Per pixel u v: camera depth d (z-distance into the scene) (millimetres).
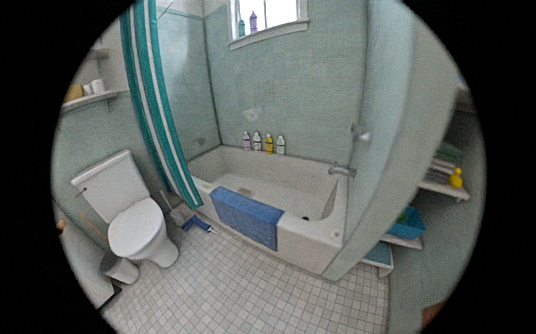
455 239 230
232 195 781
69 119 332
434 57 99
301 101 939
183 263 757
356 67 627
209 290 621
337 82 741
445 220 308
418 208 526
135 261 695
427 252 353
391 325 319
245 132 1326
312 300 562
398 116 205
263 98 1077
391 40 193
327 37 602
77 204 445
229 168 1663
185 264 752
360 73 634
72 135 372
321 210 1067
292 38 702
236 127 1399
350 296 538
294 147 1178
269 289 639
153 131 752
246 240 923
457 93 177
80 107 373
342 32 541
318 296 576
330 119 900
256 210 672
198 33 886
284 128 1132
